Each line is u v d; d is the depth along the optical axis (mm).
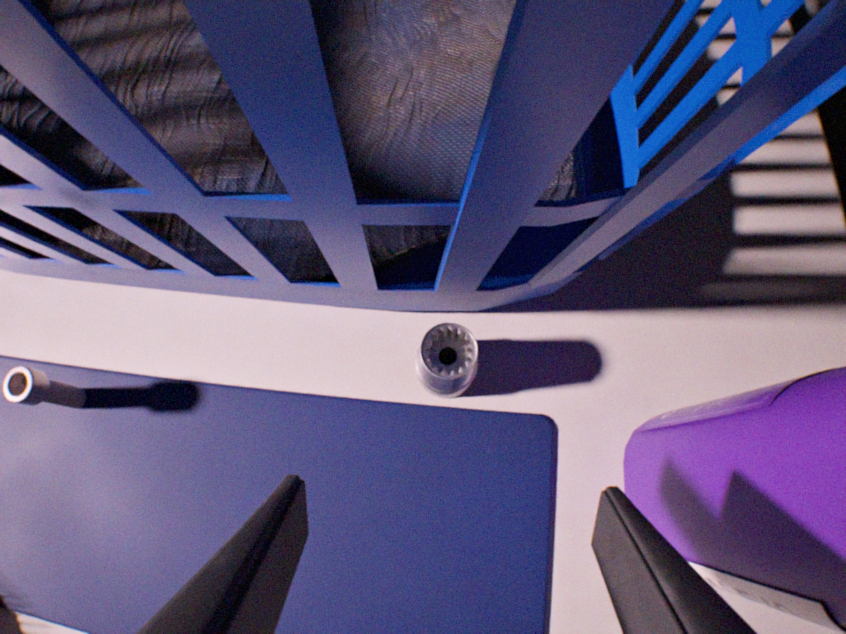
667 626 73
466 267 171
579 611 216
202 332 258
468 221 128
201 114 262
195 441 239
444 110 227
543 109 78
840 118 417
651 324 259
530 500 230
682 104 192
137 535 224
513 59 65
